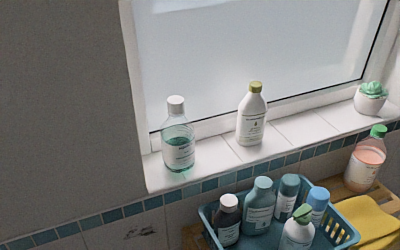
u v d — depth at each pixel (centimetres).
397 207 101.7
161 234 97.8
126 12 68.6
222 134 100.6
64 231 81.8
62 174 72.1
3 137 61.9
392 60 108.2
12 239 76.9
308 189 95.5
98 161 73.7
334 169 113.6
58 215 78.8
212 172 88.9
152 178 87.3
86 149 70.5
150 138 91.9
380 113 108.0
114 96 65.6
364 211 97.1
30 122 62.1
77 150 69.8
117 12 56.3
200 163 91.4
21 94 58.4
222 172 89.9
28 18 51.8
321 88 109.7
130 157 76.5
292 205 92.2
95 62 60.0
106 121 68.3
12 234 76.9
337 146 105.8
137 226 91.4
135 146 75.1
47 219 78.2
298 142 97.6
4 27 51.2
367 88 103.6
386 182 135.9
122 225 88.7
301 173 107.1
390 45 105.8
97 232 86.6
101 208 82.9
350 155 112.1
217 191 95.7
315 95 107.3
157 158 92.9
